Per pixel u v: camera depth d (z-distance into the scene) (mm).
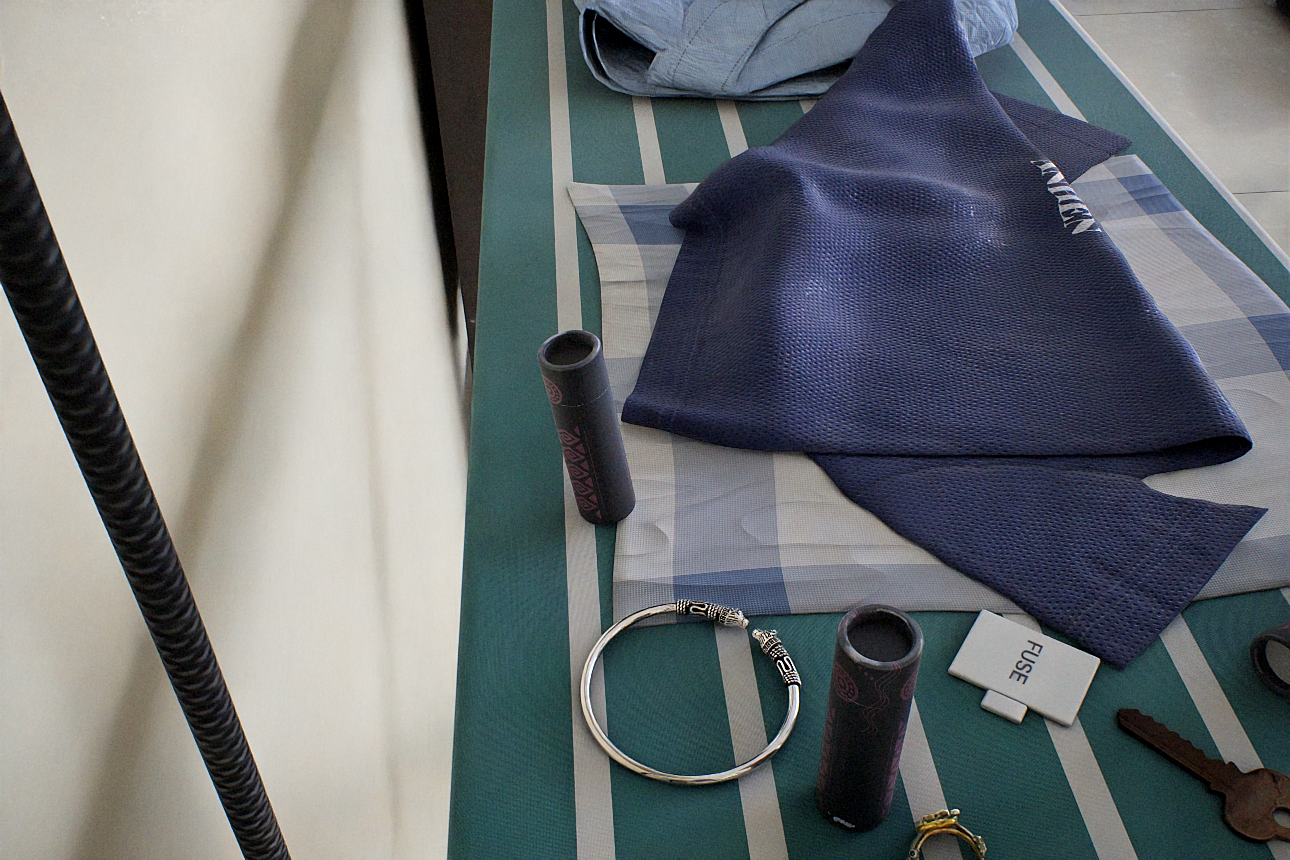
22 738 319
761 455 436
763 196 532
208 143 515
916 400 451
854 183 535
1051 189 556
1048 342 478
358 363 831
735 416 439
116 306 401
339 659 714
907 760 338
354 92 879
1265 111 2440
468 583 394
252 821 203
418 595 1048
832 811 319
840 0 680
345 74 847
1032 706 349
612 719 350
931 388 457
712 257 535
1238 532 398
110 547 385
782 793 331
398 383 1006
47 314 138
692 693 357
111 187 403
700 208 543
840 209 527
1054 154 601
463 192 1316
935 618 377
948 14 642
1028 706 349
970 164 584
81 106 382
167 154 462
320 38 767
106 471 153
